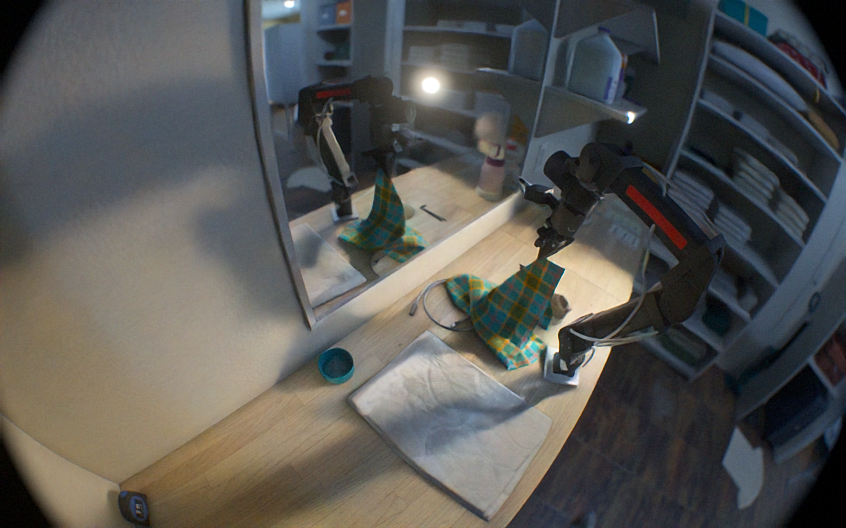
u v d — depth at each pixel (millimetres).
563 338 540
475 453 465
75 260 165
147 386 295
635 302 391
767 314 952
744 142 907
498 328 674
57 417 142
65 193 134
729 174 964
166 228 256
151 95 175
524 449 467
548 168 494
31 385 104
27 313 107
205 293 336
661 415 1259
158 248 256
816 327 550
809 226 530
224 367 415
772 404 922
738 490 642
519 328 664
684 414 1228
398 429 495
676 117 1214
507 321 674
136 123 176
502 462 449
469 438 488
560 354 555
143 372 284
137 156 193
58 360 154
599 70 652
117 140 167
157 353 299
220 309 366
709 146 1120
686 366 1423
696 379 1413
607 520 847
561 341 547
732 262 1234
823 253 494
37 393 112
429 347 631
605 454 1138
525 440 482
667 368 1517
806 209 568
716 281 1184
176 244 275
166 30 148
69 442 156
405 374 581
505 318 677
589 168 406
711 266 247
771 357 919
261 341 460
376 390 541
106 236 194
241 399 480
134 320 255
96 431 213
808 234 535
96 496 158
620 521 823
